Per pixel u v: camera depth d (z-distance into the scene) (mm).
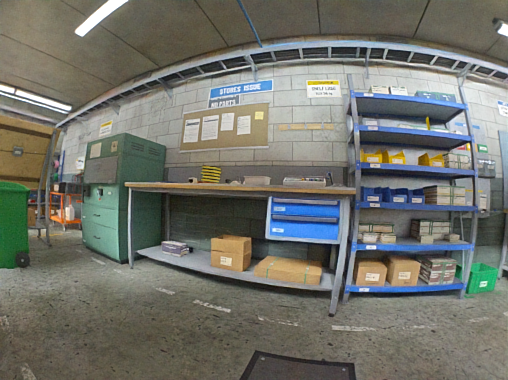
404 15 1184
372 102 1465
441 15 937
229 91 2260
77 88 2940
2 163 1473
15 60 1545
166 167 2541
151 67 2708
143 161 2206
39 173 2053
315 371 680
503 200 1042
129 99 2957
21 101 2706
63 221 2804
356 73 1747
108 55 2210
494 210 995
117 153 1942
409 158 1544
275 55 1887
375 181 1674
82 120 3608
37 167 1988
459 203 1051
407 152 1552
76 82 2726
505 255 944
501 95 987
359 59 1727
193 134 2394
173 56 2481
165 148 2551
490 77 976
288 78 2019
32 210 1816
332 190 1197
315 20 1667
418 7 1002
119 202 1907
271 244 2022
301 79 1967
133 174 2076
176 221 2447
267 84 2096
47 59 1854
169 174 2492
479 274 931
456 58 1041
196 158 2379
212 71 2238
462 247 1001
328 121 1862
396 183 1594
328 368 686
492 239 1092
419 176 1481
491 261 1069
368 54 1494
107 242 1962
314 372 673
